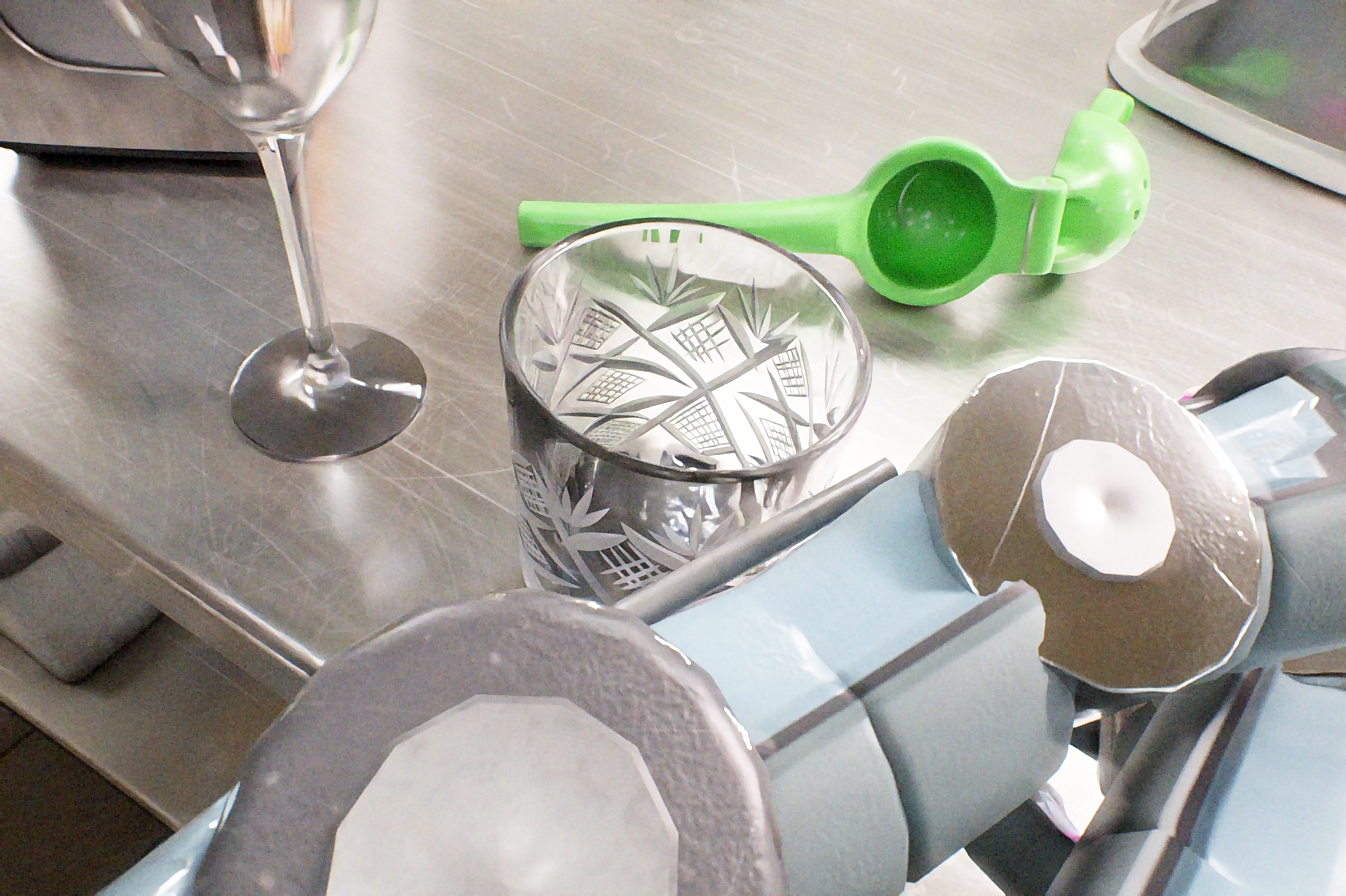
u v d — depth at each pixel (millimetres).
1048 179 337
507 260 347
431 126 399
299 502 263
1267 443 56
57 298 302
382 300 323
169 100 333
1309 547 52
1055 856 123
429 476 276
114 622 850
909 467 55
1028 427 51
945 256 368
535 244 348
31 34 314
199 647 889
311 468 272
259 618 239
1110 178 345
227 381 289
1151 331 375
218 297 313
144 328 299
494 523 268
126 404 278
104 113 332
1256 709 62
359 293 324
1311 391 58
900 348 346
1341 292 415
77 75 322
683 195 393
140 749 820
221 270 322
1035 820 129
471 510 270
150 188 345
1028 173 445
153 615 889
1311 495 52
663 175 400
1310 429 56
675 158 411
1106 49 556
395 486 272
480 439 288
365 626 241
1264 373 61
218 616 251
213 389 286
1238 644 53
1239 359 371
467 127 403
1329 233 448
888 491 51
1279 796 56
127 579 275
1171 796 55
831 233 339
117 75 324
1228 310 393
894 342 348
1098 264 372
